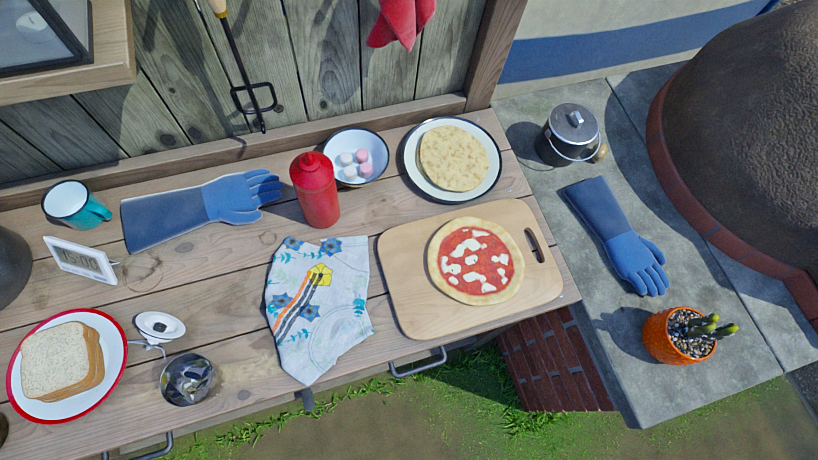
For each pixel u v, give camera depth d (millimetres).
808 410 1712
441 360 955
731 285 1041
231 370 799
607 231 1028
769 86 901
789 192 890
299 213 938
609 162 1153
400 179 991
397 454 1541
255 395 785
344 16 756
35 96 535
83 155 863
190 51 724
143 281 853
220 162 965
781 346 981
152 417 758
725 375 945
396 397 1618
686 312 892
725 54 1014
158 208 880
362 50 838
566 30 1184
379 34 731
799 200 885
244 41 739
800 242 929
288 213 936
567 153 1068
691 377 937
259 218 906
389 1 659
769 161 900
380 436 1560
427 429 1581
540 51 1239
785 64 887
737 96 947
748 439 1651
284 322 811
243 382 792
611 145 1176
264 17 710
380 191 975
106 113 786
